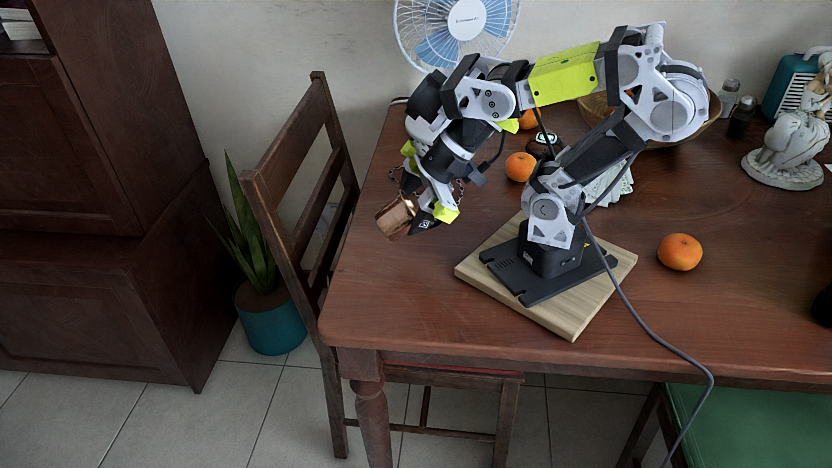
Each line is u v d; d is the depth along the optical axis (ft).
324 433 4.710
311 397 4.998
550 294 2.483
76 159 3.636
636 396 4.892
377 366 2.687
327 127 3.841
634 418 4.723
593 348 2.341
